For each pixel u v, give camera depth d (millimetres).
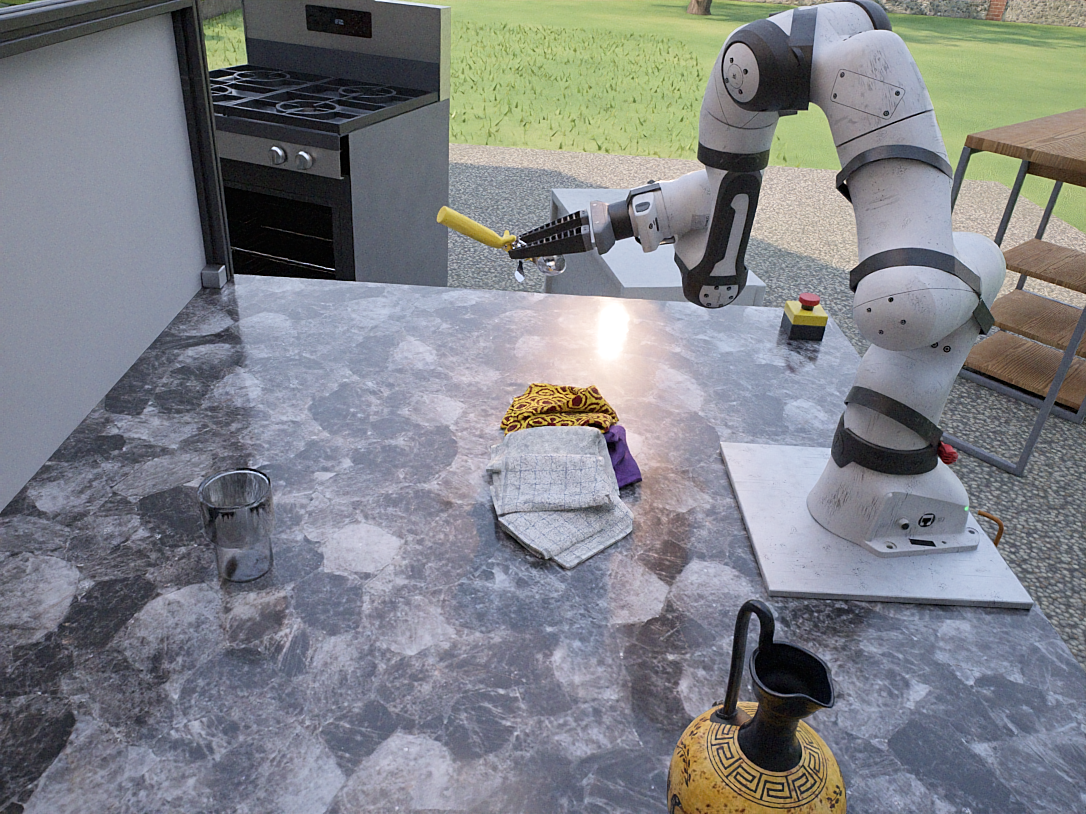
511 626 951
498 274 3937
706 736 669
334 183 2416
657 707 867
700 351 1594
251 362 1439
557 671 900
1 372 1045
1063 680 937
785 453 1282
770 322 1733
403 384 1409
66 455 1173
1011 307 3325
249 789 758
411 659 900
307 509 1107
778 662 637
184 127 1560
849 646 960
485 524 1105
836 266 4346
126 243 1357
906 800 793
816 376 1537
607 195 2505
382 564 1025
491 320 1650
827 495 1126
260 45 2925
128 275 1370
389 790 766
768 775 629
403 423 1304
